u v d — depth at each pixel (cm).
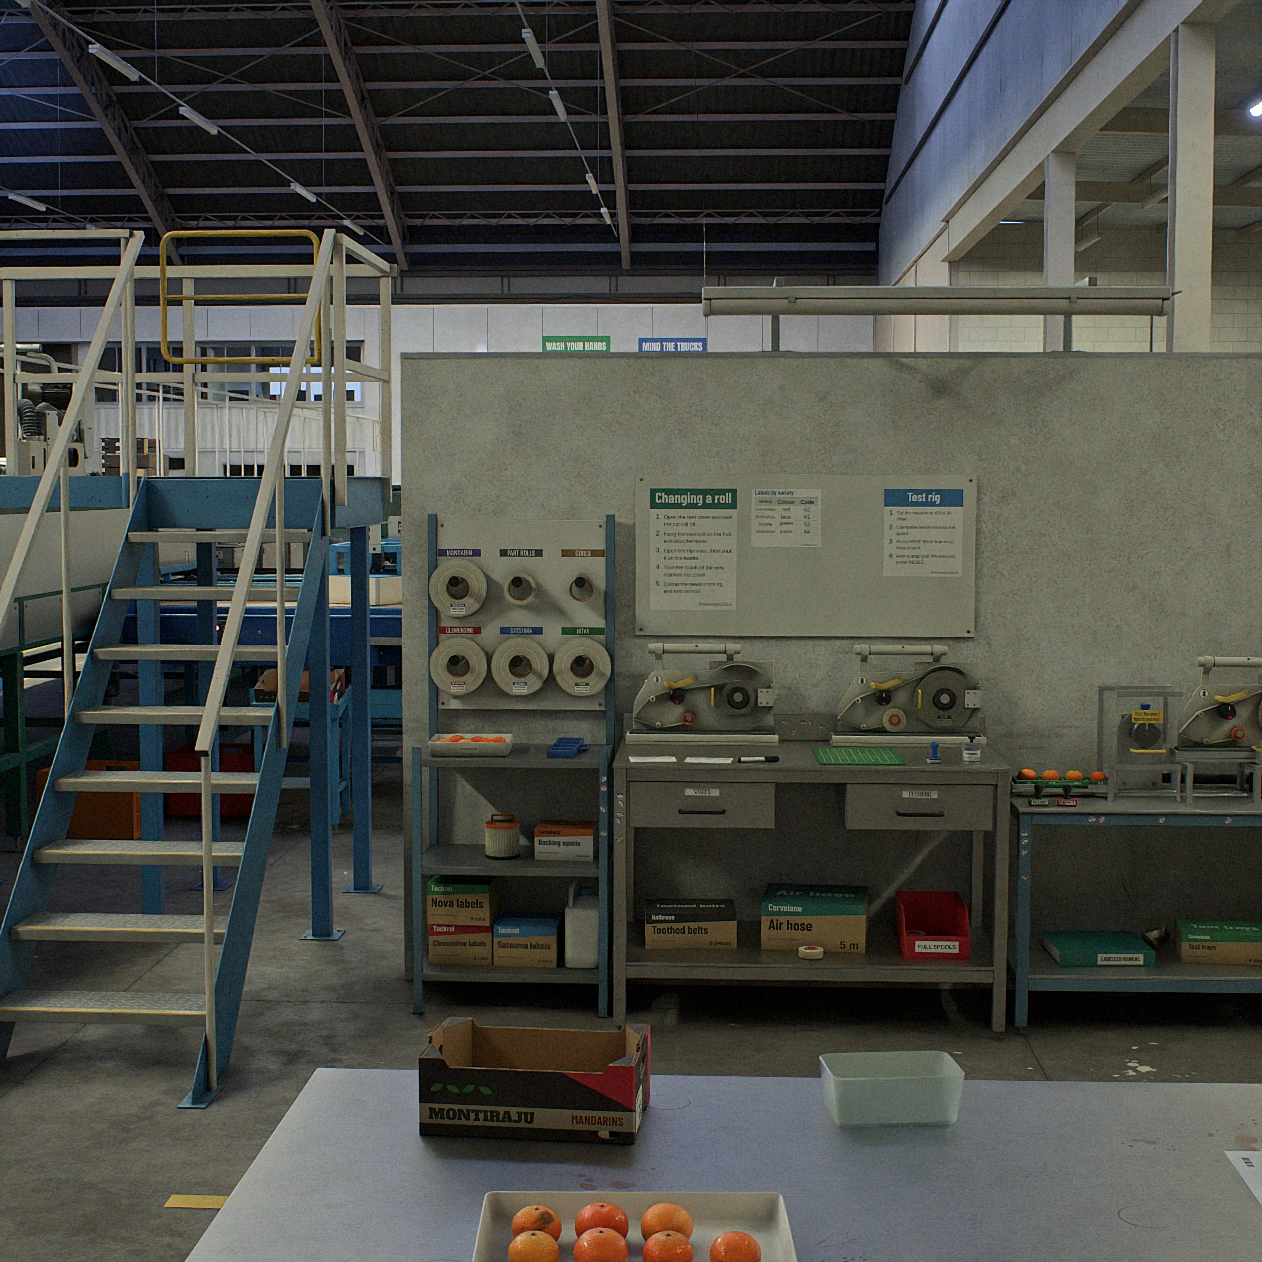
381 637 962.2
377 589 1043.1
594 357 650.9
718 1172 245.1
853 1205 233.8
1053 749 652.8
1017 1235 224.2
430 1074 257.9
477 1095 257.3
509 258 4105.9
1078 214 2621.9
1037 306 602.6
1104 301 600.8
